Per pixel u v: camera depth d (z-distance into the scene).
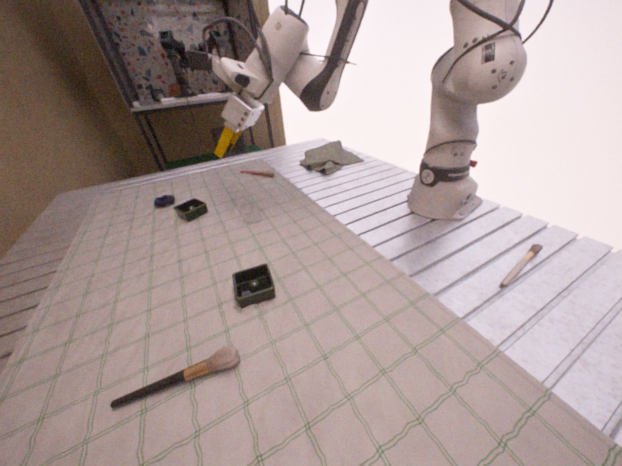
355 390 0.320
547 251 0.513
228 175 1.015
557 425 0.276
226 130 0.569
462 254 0.523
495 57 0.392
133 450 0.284
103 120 2.407
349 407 0.304
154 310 0.452
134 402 0.326
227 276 0.514
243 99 0.544
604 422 0.277
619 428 0.272
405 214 0.673
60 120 1.528
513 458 0.257
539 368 0.327
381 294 0.447
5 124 1.032
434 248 0.545
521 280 0.468
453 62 0.453
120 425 0.305
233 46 2.698
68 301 0.486
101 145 2.091
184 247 0.612
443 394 0.309
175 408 0.317
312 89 0.535
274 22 0.464
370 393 0.316
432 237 0.579
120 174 2.312
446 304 0.421
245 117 0.535
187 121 3.005
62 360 0.382
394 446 0.271
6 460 0.284
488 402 0.299
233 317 0.425
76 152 1.583
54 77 1.670
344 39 0.485
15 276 0.563
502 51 0.388
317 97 0.546
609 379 0.311
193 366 0.339
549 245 0.528
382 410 0.300
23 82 1.279
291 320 0.415
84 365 0.373
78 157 1.585
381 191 0.798
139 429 0.300
